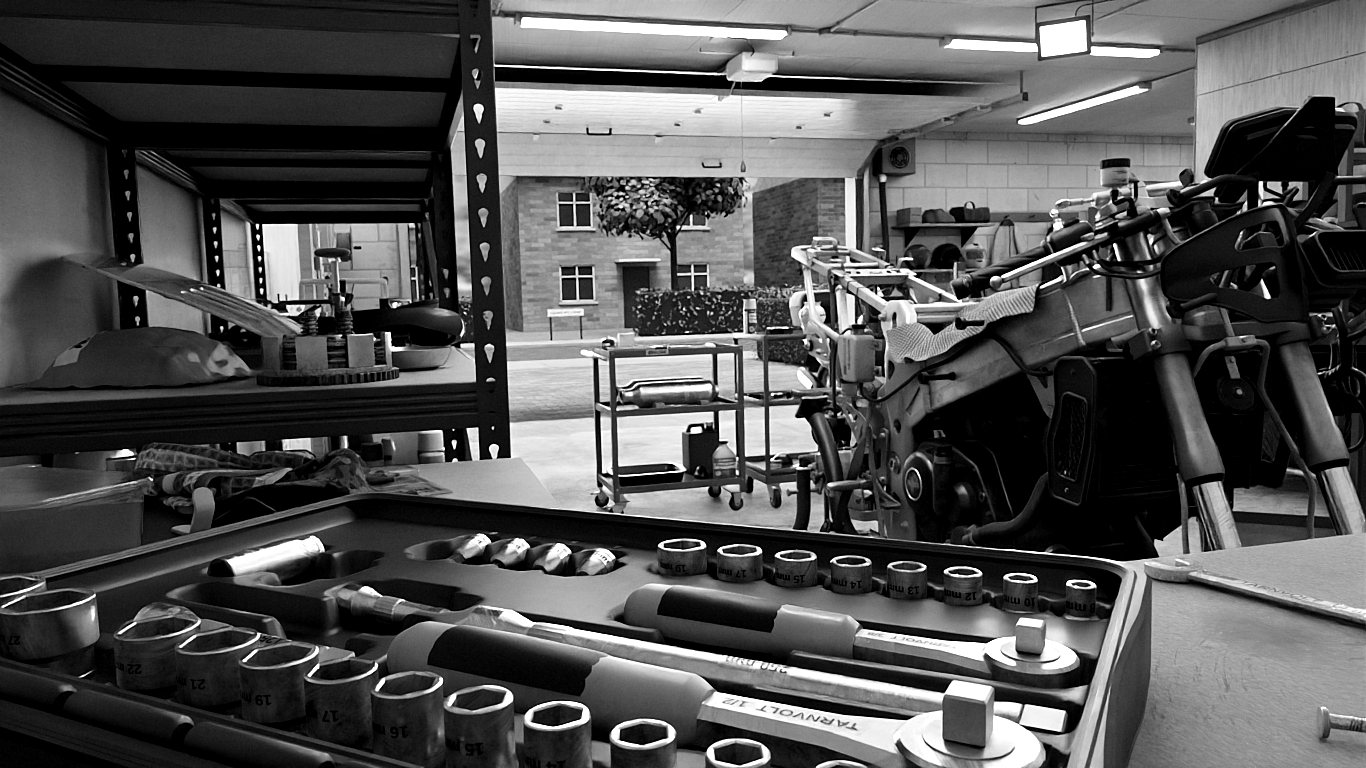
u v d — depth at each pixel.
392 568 0.541
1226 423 1.671
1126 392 1.610
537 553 0.576
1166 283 1.367
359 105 1.682
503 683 0.364
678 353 4.763
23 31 1.186
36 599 0.433
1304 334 1.516
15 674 0.341
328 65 1.395
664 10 5.150
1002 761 0.286
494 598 0.481
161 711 0.306
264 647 0.357
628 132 7.904
